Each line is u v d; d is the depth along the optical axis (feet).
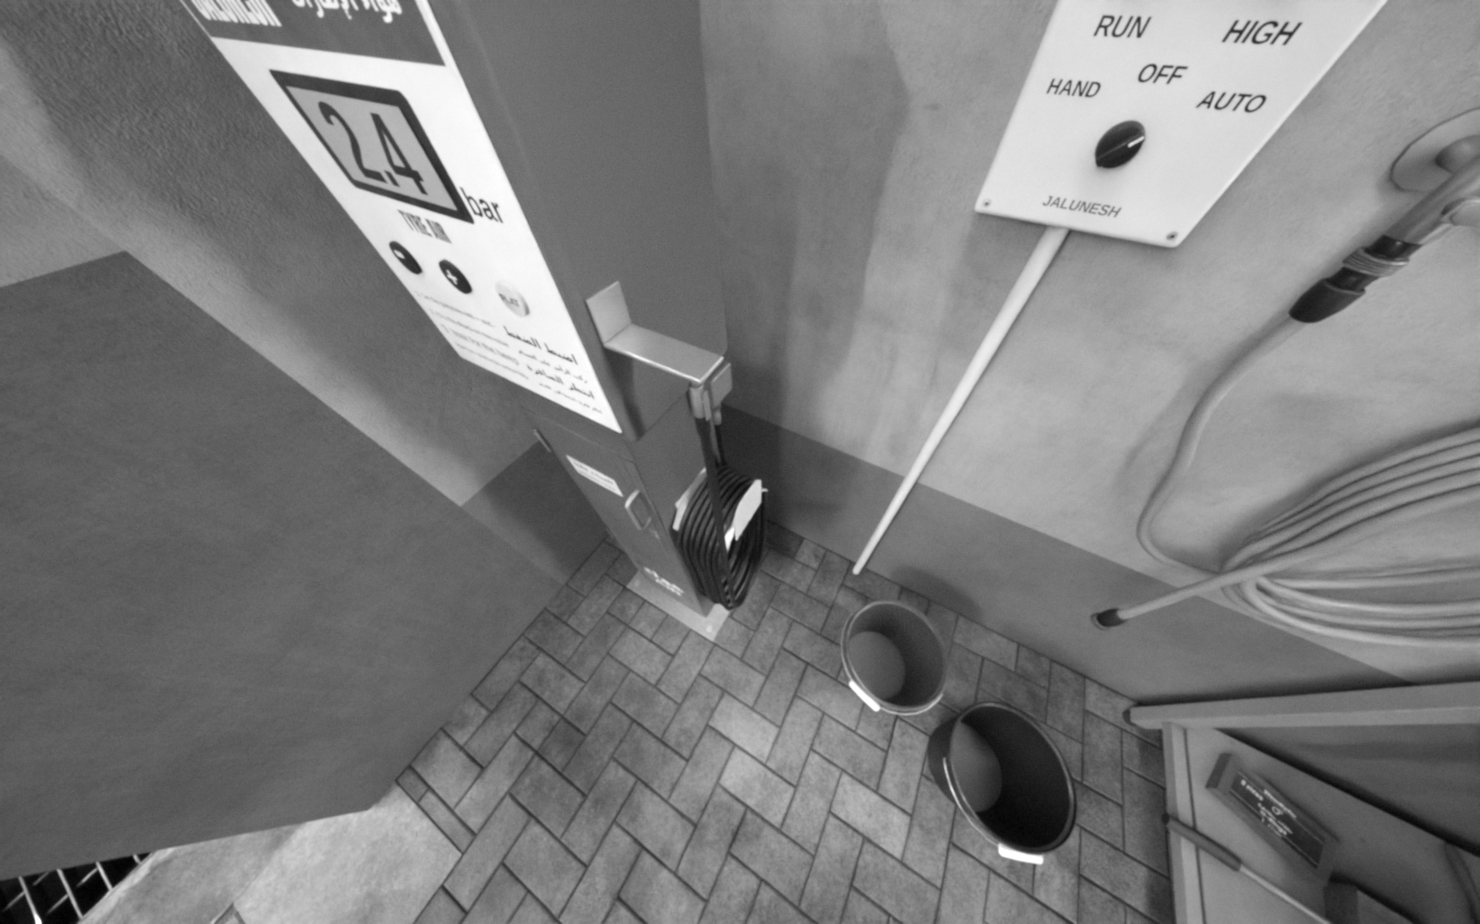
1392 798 3.019
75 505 1.521
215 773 2.271
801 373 2.888
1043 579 3.207
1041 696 3.862
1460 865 2.728
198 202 1.497
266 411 1.877
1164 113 1.070
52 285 1.318
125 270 1.422
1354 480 1.568
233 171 1.538
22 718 1.607
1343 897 2.590
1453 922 2.611
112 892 3.057
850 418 2.973
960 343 2.128
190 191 1.474
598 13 0.819
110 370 1.474
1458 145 1.027
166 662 1.913
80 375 1.425
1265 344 1.370
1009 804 3.234
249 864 3.149
